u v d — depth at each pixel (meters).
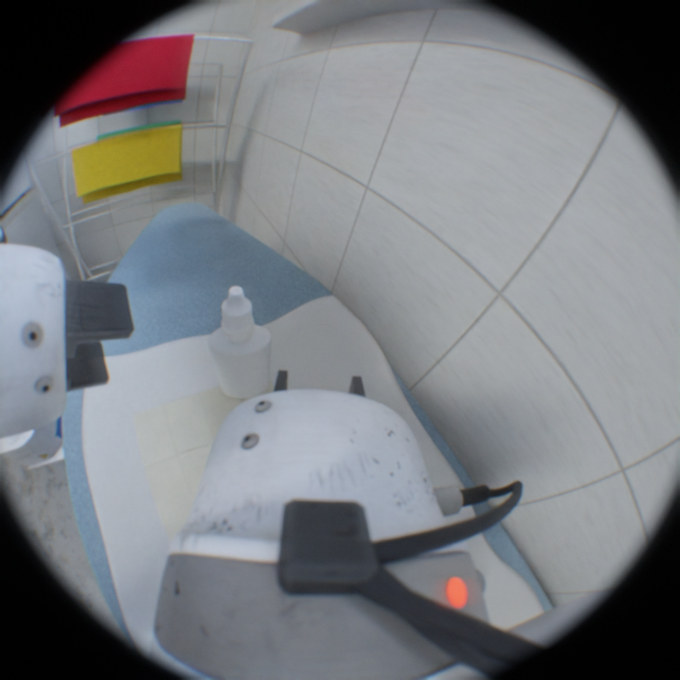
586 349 0.122
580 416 0.131
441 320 0.237
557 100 0.069
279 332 0.241
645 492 0.066
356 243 0.311
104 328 0.051
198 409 0.171
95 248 0.693
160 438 0.146
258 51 0.345
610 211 0.079
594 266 0.103
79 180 0.276
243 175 0.630
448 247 0.205
